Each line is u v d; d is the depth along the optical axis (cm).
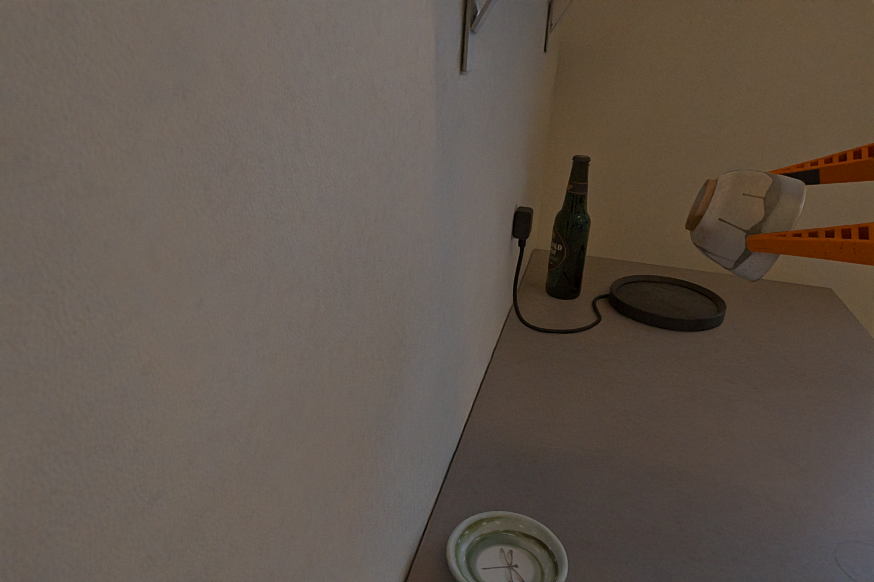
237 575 22.0
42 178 11.8
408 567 51.5
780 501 61.4
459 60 42.6
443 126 41.0
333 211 25.5
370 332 32.5
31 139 11.4
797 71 111.1
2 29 10.6
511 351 86.9
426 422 49.9
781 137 115.4
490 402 74.8
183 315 16.7
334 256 26.3
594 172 126.1
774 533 57.3
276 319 22.0
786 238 37.2
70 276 12.8
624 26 115.5
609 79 119.3
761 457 67.7
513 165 78.7
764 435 71.6
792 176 42.7
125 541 15.7
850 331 99.2
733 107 115.7
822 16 107.3
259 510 22.9
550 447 67.3
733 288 113.7
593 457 66.1
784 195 39.0
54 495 13.2
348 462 32.2
